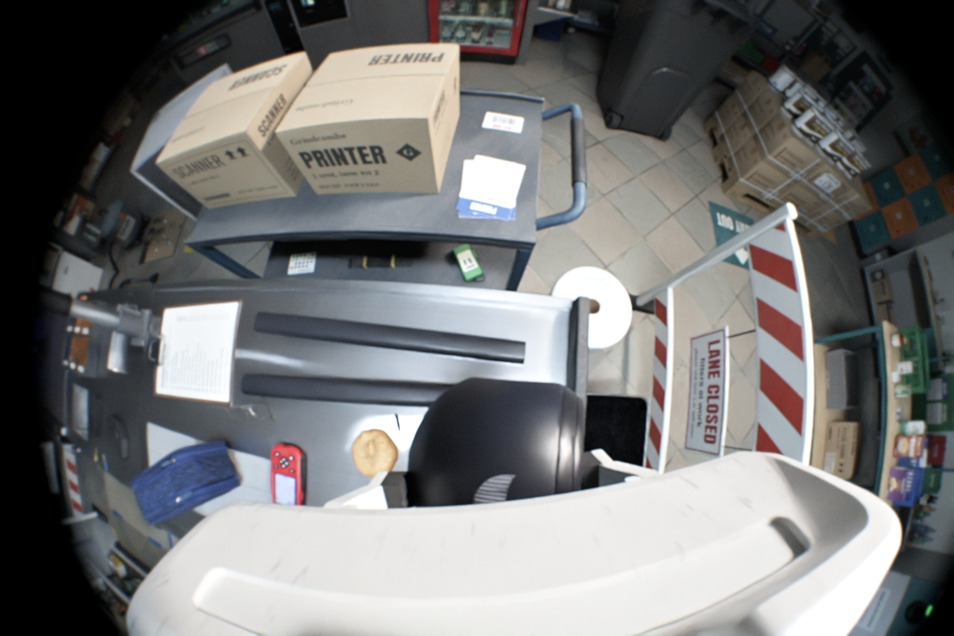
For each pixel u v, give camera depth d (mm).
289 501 449
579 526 70
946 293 1066
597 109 1728
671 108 1430
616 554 58
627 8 946
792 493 60
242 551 51
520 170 574
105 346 389
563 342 580
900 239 1473
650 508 72
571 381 539
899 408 880
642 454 904
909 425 818
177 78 1265
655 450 1164
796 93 926
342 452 499
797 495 58
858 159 978
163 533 959
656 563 52
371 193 530
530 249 571
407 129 372
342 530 69
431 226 538
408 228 515
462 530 71
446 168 557
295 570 50
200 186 381
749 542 52
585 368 527
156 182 606
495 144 580
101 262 1012
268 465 469
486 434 115
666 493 78
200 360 460
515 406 123
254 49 1029
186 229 1232
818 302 1837
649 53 1048
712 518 62
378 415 517
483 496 107
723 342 863
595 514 74
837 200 1340
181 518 400
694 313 1602
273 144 375
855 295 1999
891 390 901
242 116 293
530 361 567
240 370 481
